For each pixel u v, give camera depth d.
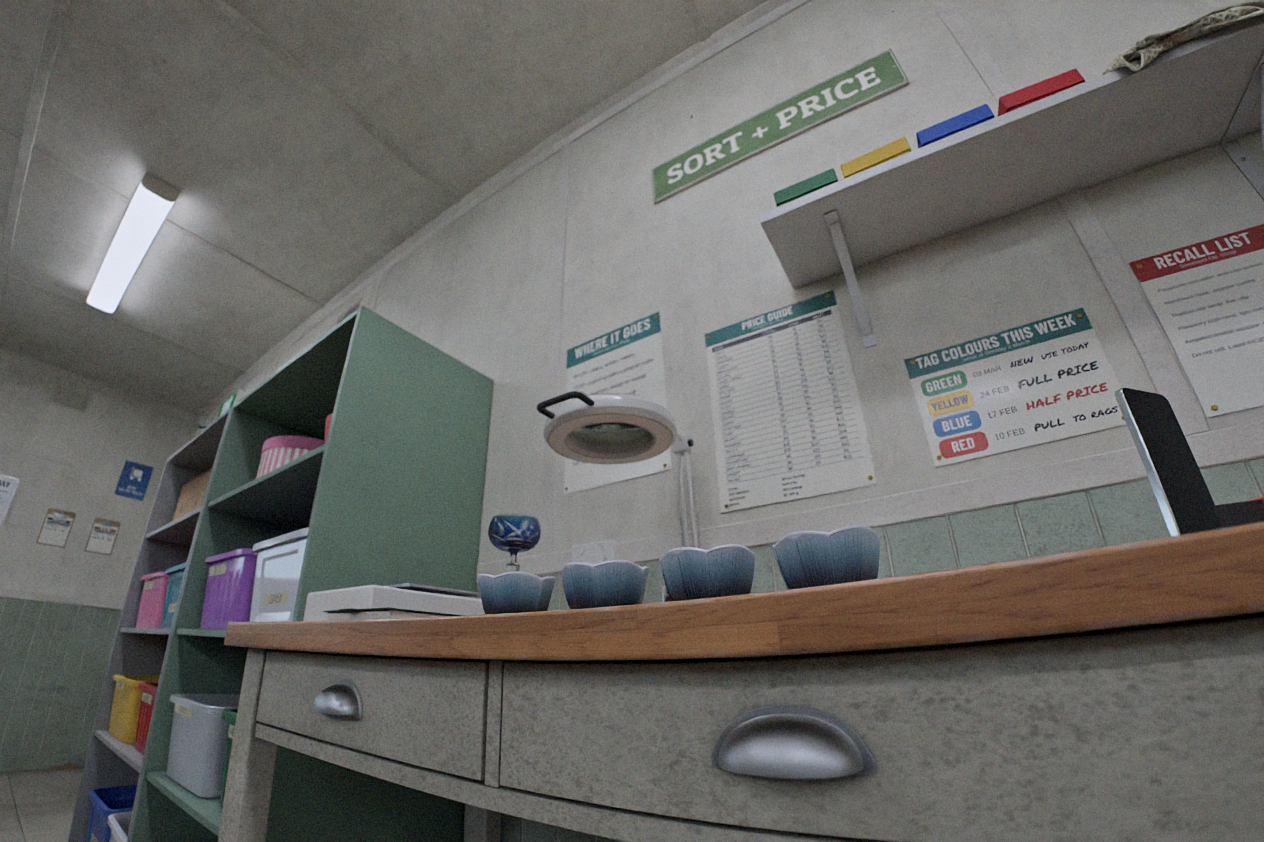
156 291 2.407
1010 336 0.773
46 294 2.345
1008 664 0.243
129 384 3.275
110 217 1.937
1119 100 0.616
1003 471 0.725
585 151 1.690
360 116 1.646
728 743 0.298
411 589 0.816
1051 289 0.756
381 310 2.225
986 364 0.783
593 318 1.370
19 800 1.996
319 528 0.971
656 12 1.386
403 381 1.237
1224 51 0.536
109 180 1.768
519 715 0.410
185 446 1.903
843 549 0.369
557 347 1.406
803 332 0.998
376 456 1.125
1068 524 0.651
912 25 1.081
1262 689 0.181
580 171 1.662
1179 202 0.676
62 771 2.546
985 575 0.237
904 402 0.846
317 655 0.619
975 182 0.770
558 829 0.940
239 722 0.688
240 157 1.752
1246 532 0.181
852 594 0.271
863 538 0.372
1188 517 0.351
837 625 0.270
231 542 1.511
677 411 1.115
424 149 1.800
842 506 0.847
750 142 1.244
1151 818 0.189
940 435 0.793
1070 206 0.767
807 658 0.303
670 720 0.338
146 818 1.136
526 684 0.417
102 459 3.189
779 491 0.924
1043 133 0.676
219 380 3.288
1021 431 0.724
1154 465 0.365
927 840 0.236
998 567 0.235
